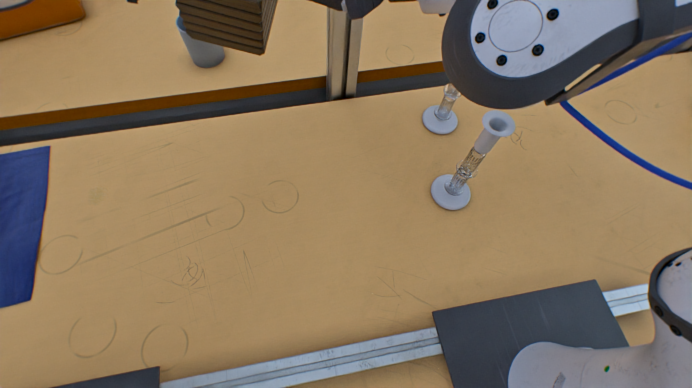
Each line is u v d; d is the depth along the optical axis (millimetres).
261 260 638
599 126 809
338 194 705
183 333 578
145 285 611
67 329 574
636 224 699
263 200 692
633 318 617
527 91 239
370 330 591
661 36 208
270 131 768
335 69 743
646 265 662
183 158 729
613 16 212
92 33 882
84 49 857
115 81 815
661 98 856
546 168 751
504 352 540
